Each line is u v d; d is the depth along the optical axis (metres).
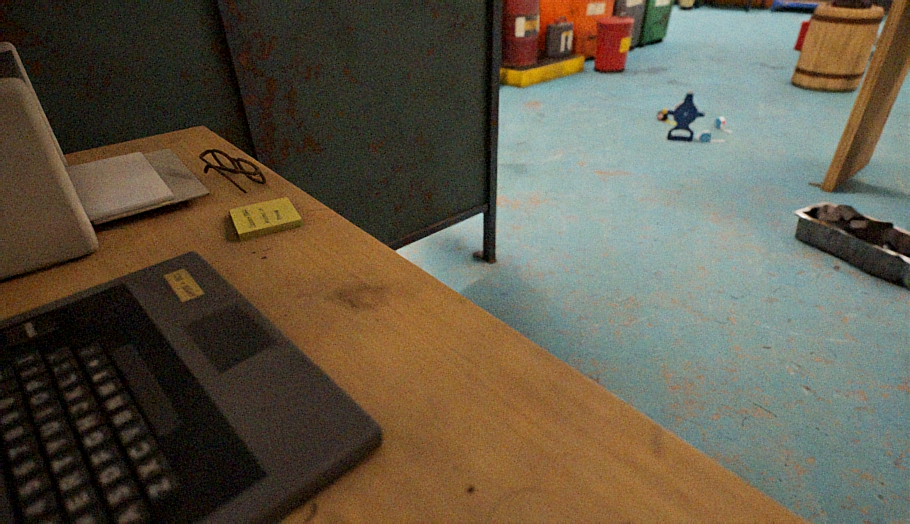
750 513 0.316
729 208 2.268
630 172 2.638
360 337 0.465
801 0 6.675
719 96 3.716
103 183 0.720
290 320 0.489
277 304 0.511
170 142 0.931
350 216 1.473
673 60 4.735
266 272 0.561
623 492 0.330
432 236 2.146
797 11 6.885
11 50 0.685
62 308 0.475
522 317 1.675
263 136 1.204
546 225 2.195
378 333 0.469
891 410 1.316
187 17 1.030
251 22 1.108
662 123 3.265
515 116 3.499
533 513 0.320
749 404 1.346
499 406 0.392
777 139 2.954
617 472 0.342
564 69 4.341
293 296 0.522
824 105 3.451
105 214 0.645
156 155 0.825
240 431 0.350
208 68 1.089
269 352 0.416
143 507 0.304
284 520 0.322
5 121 0.499
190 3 1.024
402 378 0.420
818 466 1.189
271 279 0.549
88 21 0.936
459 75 1.526
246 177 0.787
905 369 1.433
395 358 0.440
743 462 1.203
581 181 2.565
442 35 1.432
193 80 1.080
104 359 0.413
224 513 0.301
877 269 1.786
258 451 0.336
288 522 0.320
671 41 5.486
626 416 0.381
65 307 0.476
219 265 0.576
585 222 2.206
